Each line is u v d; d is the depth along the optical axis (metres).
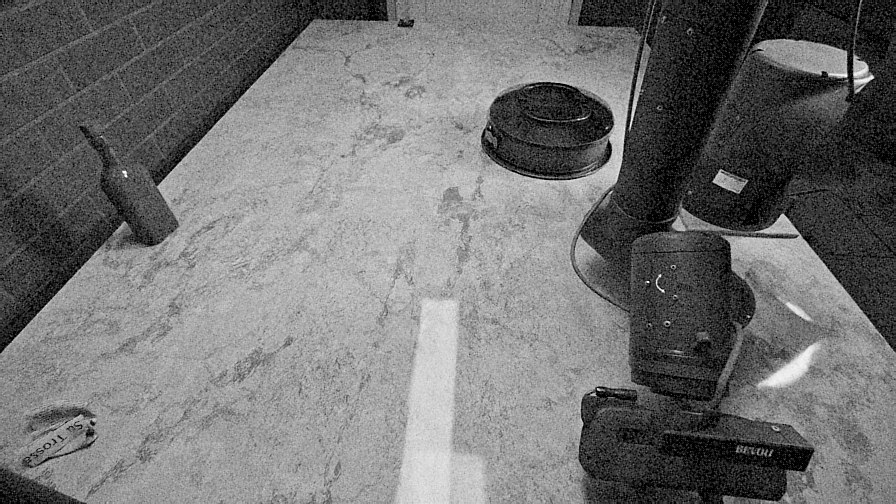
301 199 0.848
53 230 0.756
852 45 0.475
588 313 0.647
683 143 0.453
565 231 0.782
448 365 0.582
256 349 0.598
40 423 0.512
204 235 0.769
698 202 0.784
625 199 0.545
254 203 0.838
